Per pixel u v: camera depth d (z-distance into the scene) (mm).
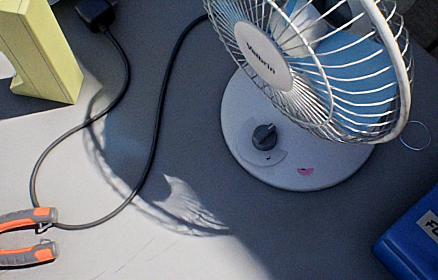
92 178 828
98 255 792
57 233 803
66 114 861
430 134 844
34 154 841
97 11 876
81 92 873
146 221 807
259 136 789
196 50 894
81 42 901
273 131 799
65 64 798
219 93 869
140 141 846
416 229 702
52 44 744
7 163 837
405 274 737
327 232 799
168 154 839
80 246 797
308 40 578
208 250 793
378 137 594
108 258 791
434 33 1740
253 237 798
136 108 863
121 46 898
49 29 727
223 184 823
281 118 815
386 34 479
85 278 782
